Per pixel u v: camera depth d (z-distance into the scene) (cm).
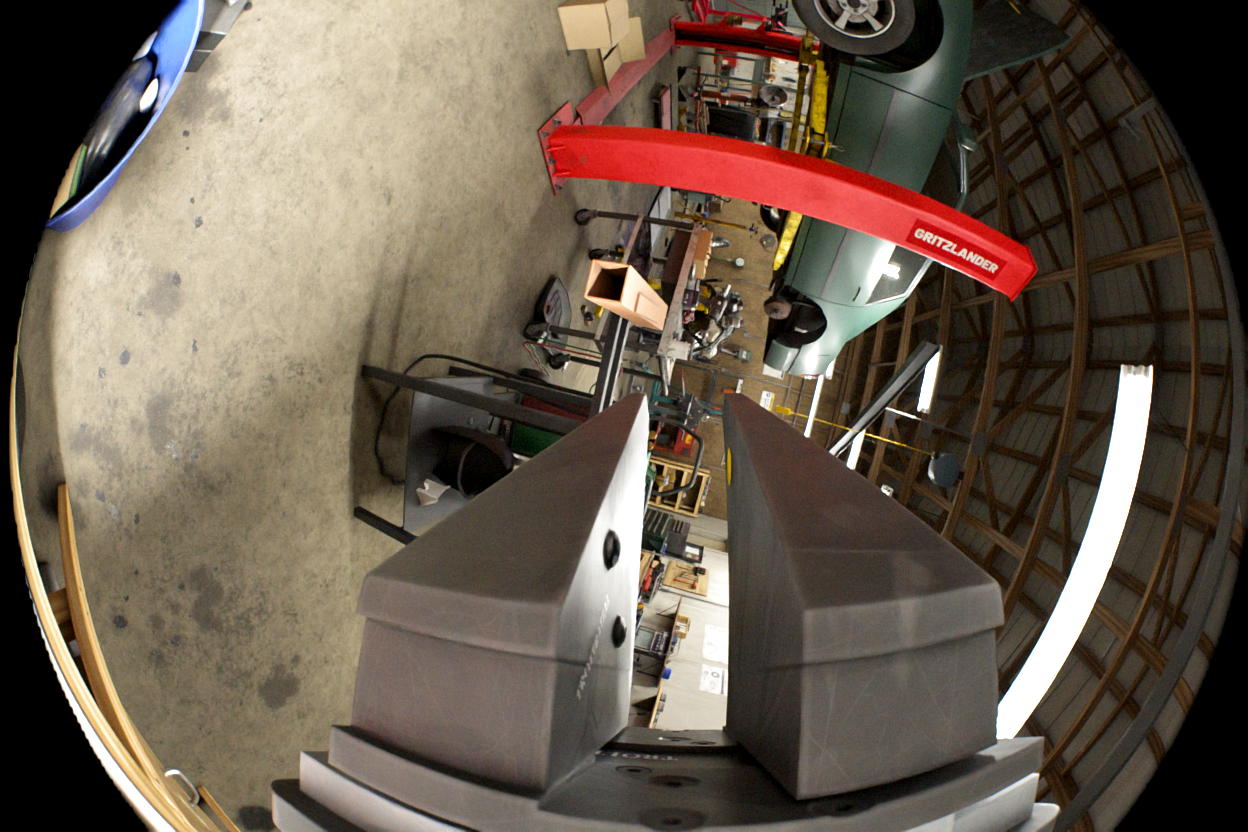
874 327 745.4
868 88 145.3
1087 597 76.1
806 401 798.5
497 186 164.3
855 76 143.3
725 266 788.3
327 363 107.2
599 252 292.9
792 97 408.5
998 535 236.4
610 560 6.0
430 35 84.9
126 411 39.7
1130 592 111.1
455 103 115.5
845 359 769.2
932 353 231.4
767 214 422.1
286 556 100.4
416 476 133.2
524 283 219.7
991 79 244.1
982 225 145.5
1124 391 73.5
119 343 34.4
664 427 856.7
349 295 108.2
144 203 28.8
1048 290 305.0
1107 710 77.3
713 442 838.5
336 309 104.7
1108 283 190.8
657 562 506.0
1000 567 285.5
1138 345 161.0
